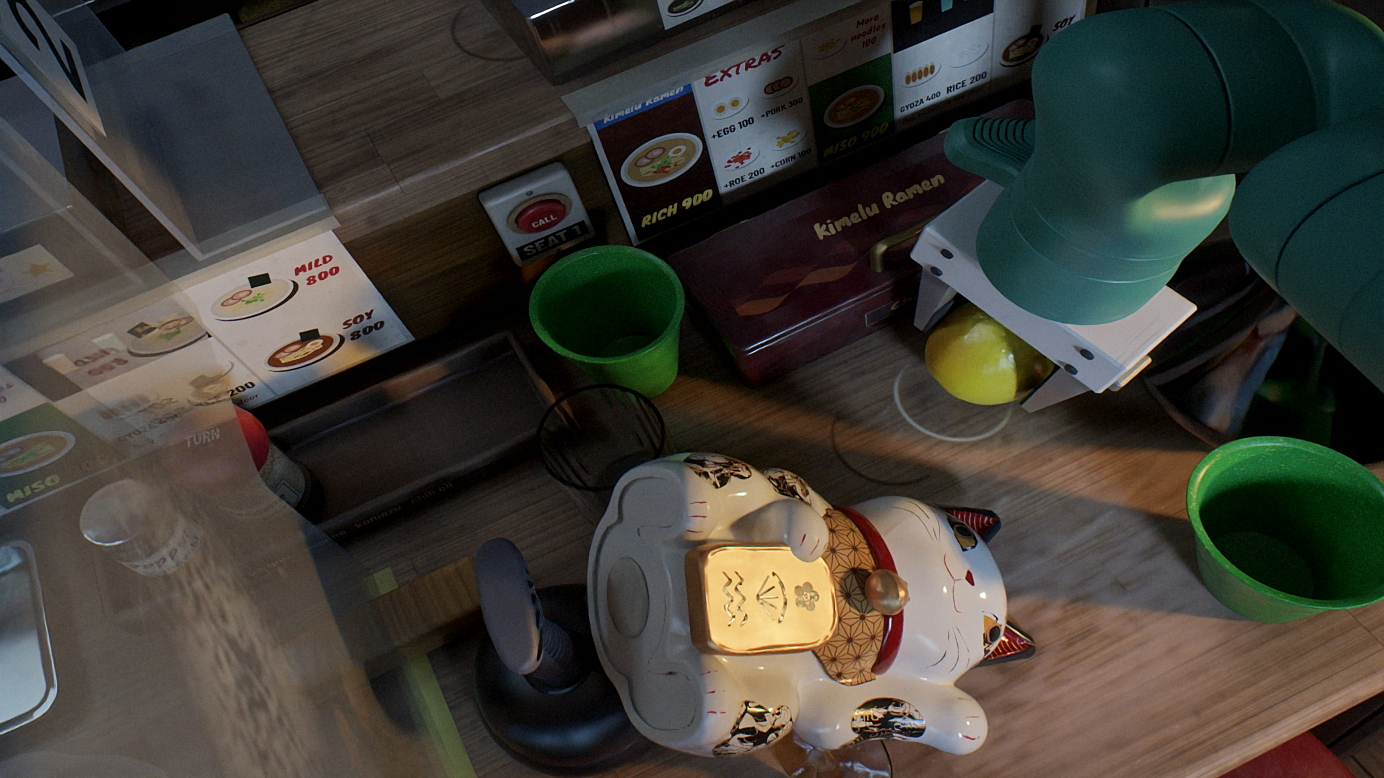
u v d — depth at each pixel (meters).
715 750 0.524
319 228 0.682
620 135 0.725
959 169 0.772
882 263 0.724
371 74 0.756
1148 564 0.642
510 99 0.717
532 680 0.612
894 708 0.560
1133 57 0.400
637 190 0.772
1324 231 0.332
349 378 0.811
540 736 0.601
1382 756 1.243
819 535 0.556
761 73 0.735
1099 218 0.455
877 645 0.565
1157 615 0.624
